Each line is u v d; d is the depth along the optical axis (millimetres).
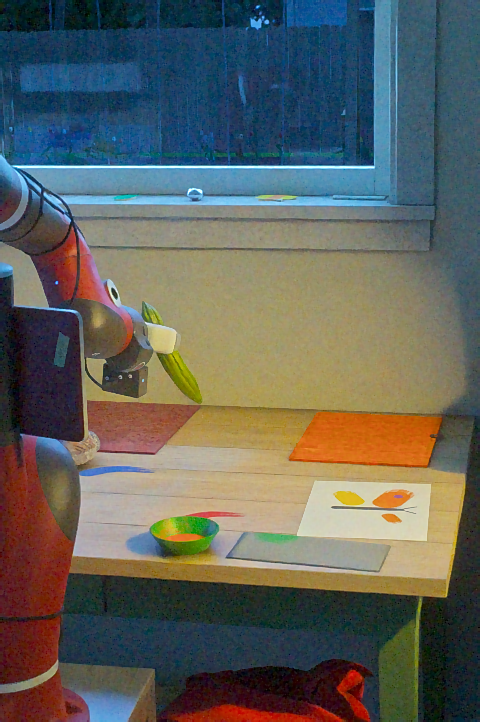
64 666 1963
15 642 1706
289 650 2818
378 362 2633
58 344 1642
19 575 1701
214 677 2136
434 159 2511
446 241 2550
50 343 1648
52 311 1641
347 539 2007
